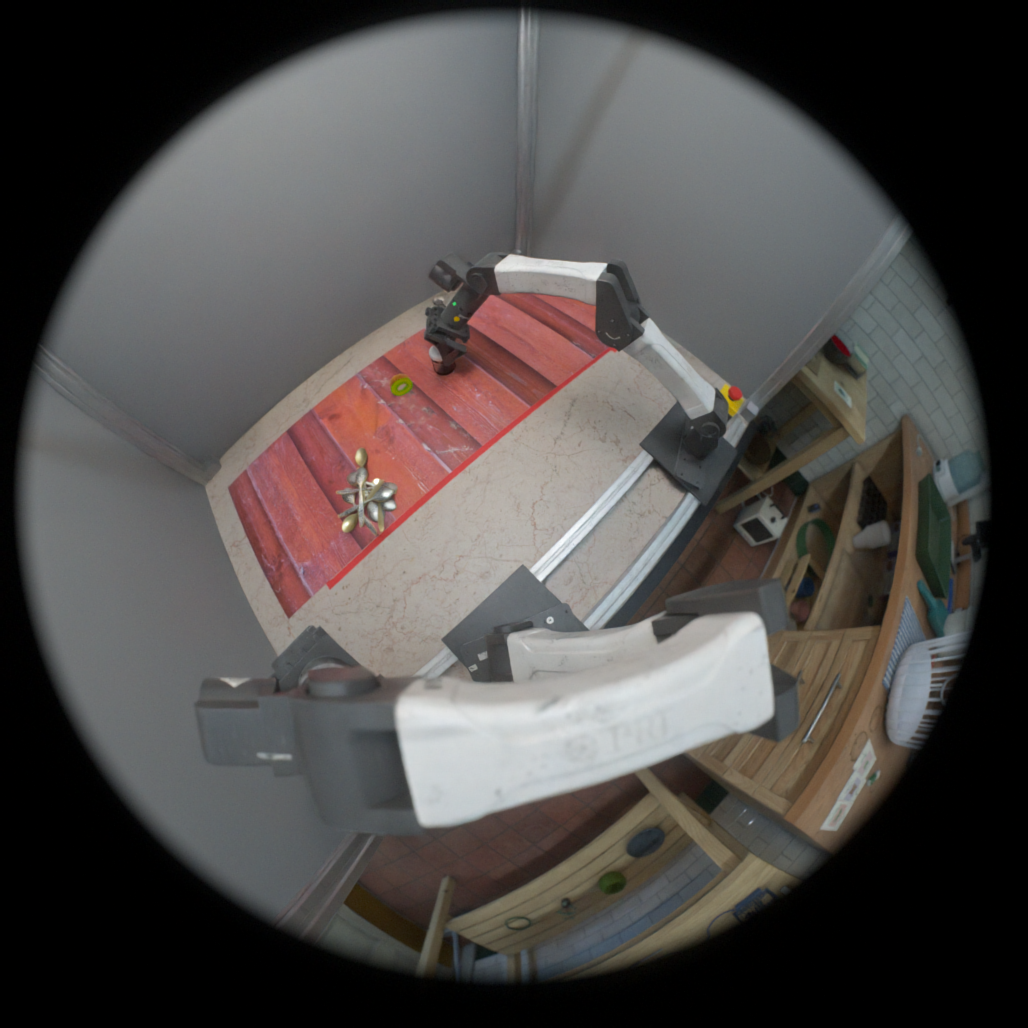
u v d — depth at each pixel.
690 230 0.504
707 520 1.380
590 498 0.621
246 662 0.408
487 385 0.721
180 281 0.316
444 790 0.090
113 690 0.133
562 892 0.559
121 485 0.320
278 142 0.247
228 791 0.183
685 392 0.485
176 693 0.226
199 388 0.506
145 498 0.380
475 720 0.104
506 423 0.682
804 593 0.979
